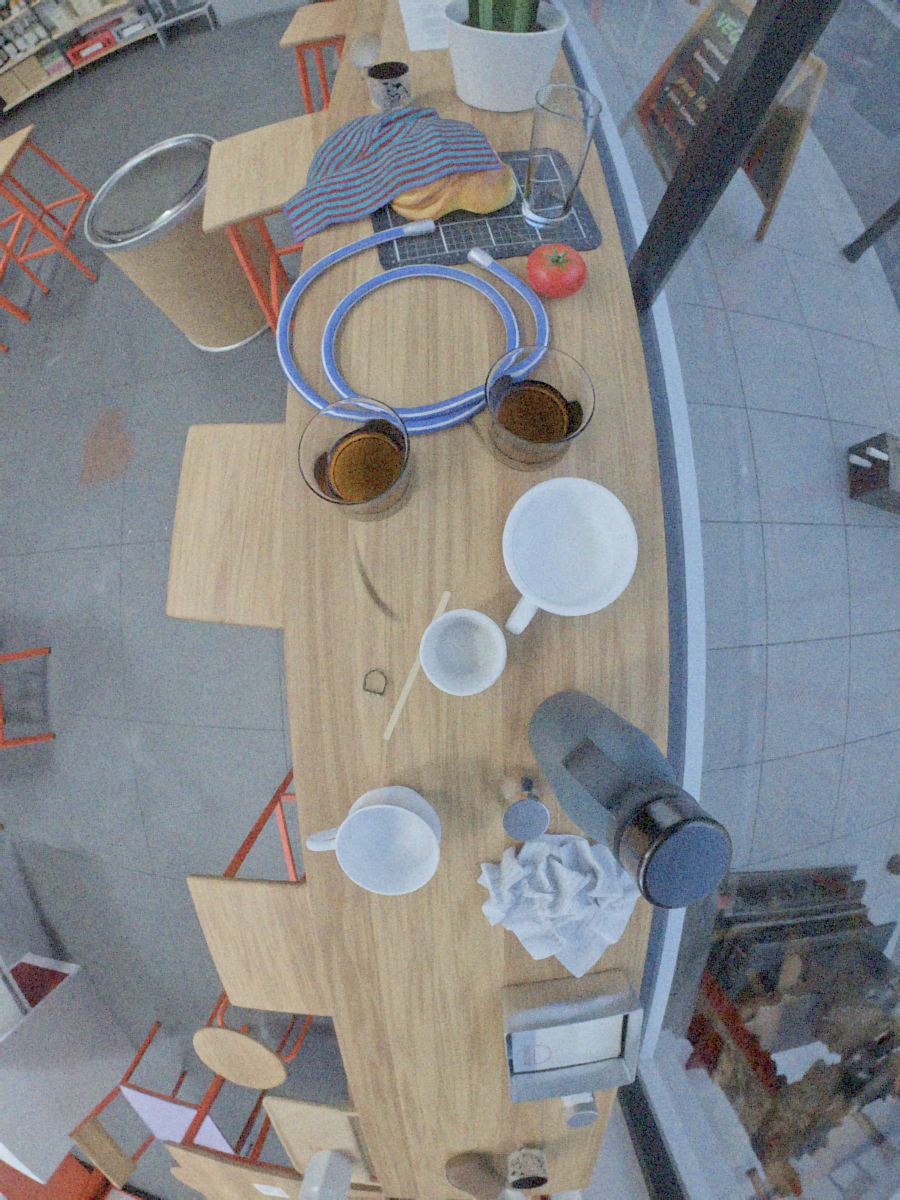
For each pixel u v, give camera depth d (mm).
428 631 377
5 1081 652
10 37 948
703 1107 1384
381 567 441
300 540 442
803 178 1542
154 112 1580
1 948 1427
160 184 866
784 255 1521
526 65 372
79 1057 1074
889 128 1695
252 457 739
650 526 441
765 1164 489
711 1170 1346
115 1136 1365
